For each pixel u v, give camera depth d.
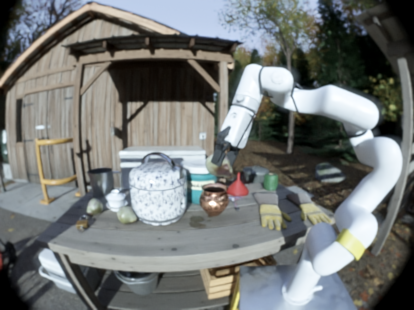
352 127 0.329
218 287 0.660
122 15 2.129
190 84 2.826
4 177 2.258
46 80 2.224
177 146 2.765
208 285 0.678
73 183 2.636
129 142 2.750
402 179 0.689
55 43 2.141
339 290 0.313
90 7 1.948
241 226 0.598
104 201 0.726
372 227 0.201
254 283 0.470
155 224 0.590
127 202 0.774
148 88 2.703
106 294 0.602
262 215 0.647
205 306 0.623
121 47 1.829
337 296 0.292
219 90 1.865
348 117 0.295
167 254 0.436
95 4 1.958
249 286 0.458
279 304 0.350
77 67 1.485
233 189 0.923
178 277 0.844
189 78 2.807
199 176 0.764
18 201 1.570
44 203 1.782
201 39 1.576
